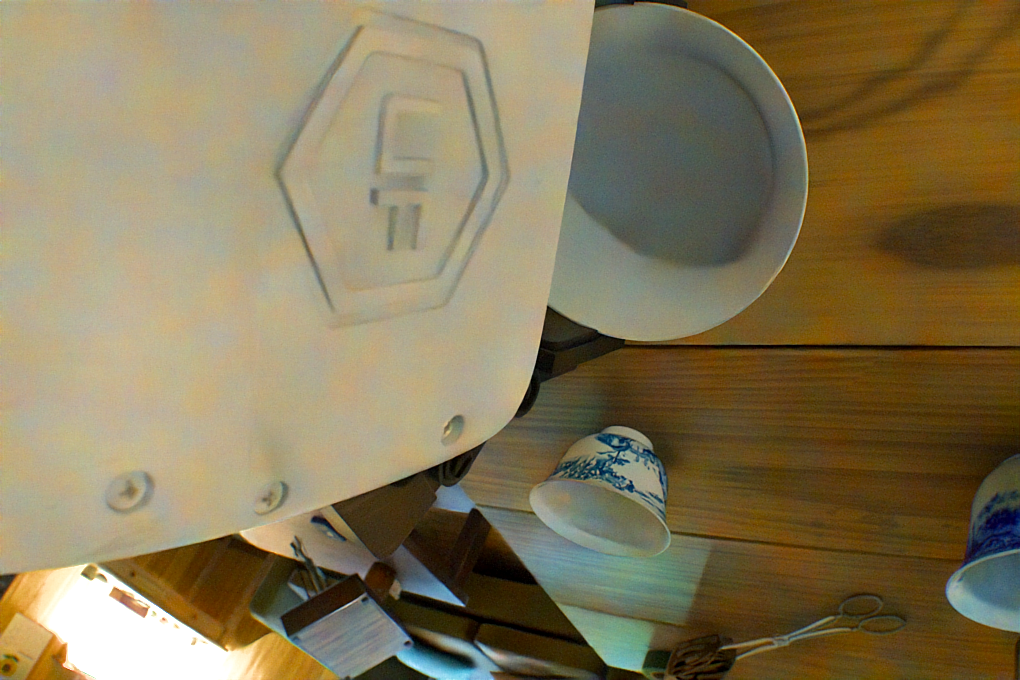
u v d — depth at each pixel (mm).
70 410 57
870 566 401
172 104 56
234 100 61
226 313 68
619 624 643
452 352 103
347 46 70
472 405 113
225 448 74
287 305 74
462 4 82
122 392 61
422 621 2491
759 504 392
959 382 266
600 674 2133
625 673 2076
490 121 93
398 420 99
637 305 176
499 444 451
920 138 199
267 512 85
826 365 289
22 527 57
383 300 87
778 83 134
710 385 328
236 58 60
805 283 261
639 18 144
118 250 56
